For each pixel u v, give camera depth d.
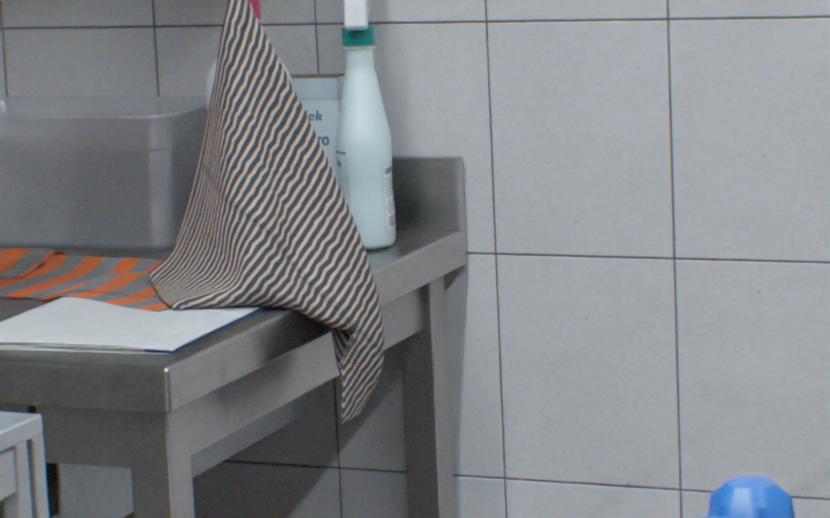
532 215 2.614
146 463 2.071
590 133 2.572
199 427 2.132
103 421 2.090
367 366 2.268
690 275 2.558
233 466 2.815
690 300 2.563
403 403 2.715
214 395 2.157
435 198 2.627
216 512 2.835
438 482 2.643
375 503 2.751
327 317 2.241
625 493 2.630
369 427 2.737
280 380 2.284
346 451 2.754
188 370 2.046
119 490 2.256
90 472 2.205
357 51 2.516
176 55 2.745
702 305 2.559
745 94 2.500
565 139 2.584
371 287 2.270
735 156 2.516
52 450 2.115
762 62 2.487
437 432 2.634
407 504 2.736
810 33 2.462
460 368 2.680
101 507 2.226
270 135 2.253
